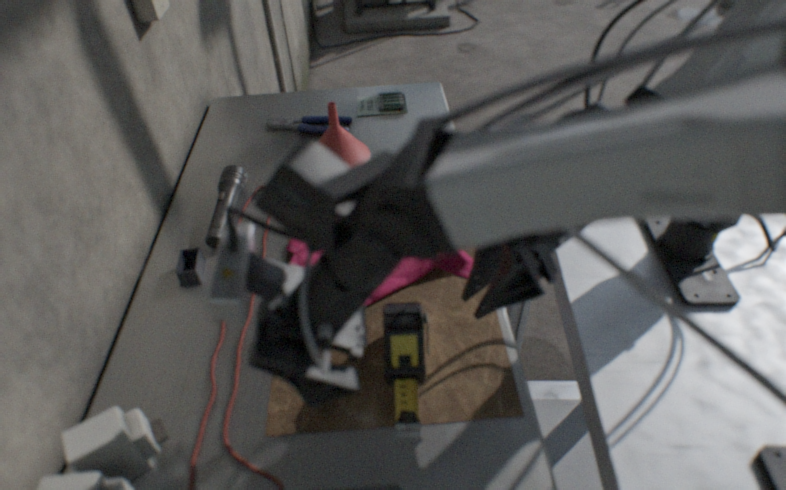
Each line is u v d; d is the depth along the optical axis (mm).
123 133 749
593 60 293
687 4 3612
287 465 536
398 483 518
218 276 393
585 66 296
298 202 380
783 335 607
